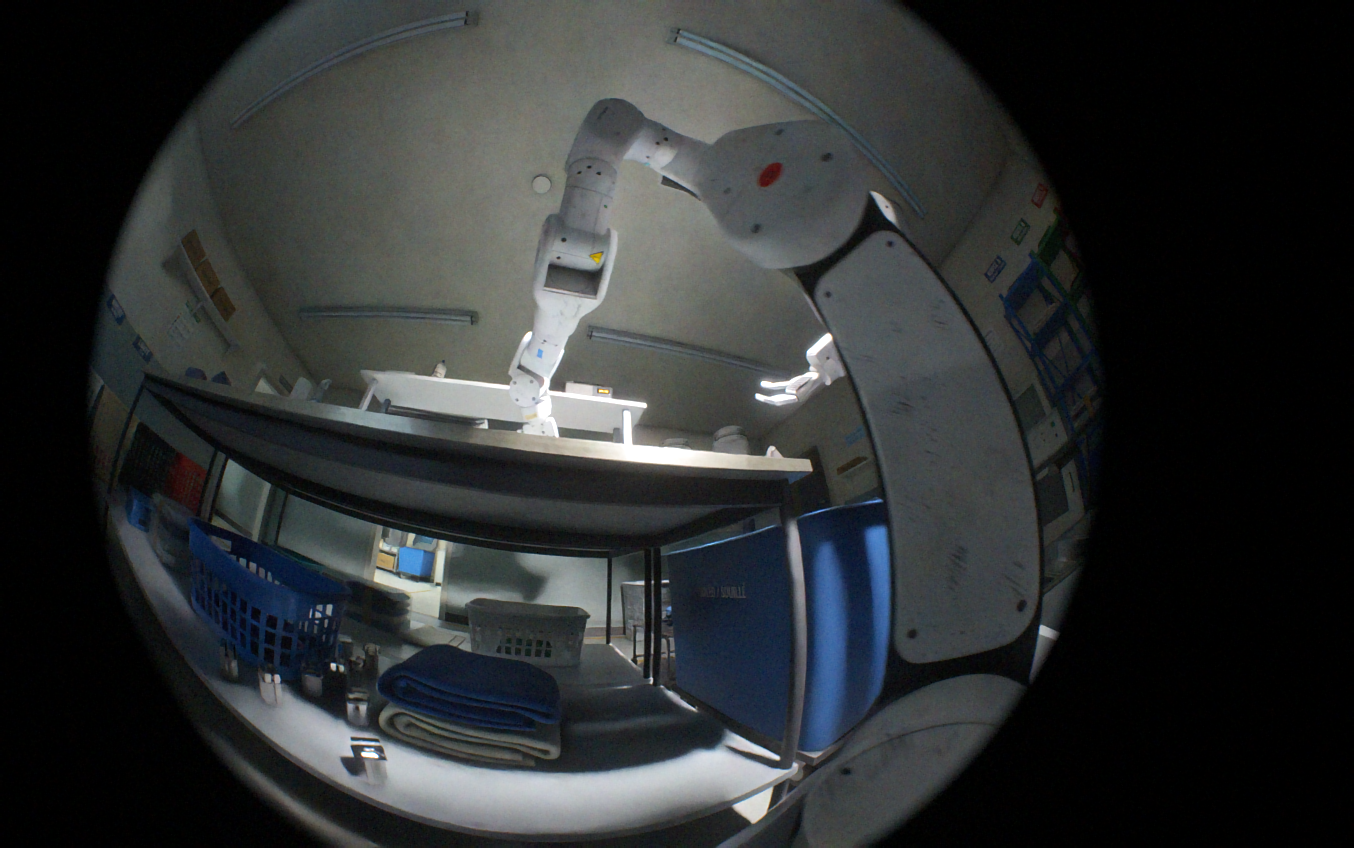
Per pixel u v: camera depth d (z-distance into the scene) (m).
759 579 0.608
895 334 0.110
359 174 1.099
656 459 0.419
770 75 0.627
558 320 0.507
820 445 3.021
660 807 0.157
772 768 0.186
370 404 3.302
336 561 2.204
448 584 2.499
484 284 2.101
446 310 2.290
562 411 1.345
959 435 0.066
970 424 0.060
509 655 0.959
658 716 0.522
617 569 2.965
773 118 0.885
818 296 0.170
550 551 1.689
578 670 0.952
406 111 0.836
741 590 0.665
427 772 0.176
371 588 1.000
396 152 1.060
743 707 0.475
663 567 3.057
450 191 1.400
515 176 1.374
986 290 0.709
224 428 0.453
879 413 0.118
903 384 0.104
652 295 2.195
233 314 1.311
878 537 0.472
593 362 2.927
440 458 0.392
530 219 1.650
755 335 2.471
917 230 1.071
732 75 0.718
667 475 0.454
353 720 0.221
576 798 0.191
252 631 0.217
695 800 0.160
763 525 3.548
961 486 0.060
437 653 0.485
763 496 0.466
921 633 0.051
